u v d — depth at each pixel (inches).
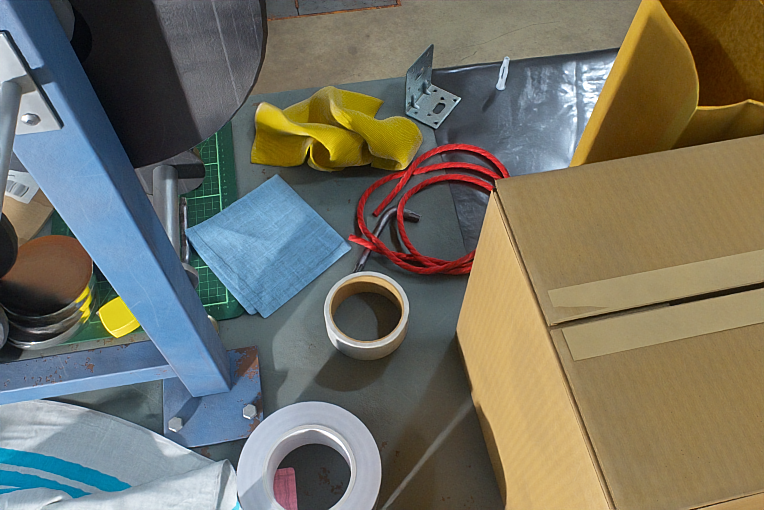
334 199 31.89
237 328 28.38
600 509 15.15
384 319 28.66
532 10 89.63
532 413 19.06
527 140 33.84
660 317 16.62
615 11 89.66
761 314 16.69
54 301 26.65
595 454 15.08
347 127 31.03
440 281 29.64
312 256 30.05
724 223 18.10
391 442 25.95
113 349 24.27
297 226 30.87
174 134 16.51
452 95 35.25
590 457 15.22
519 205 18.36
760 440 15.08
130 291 18.71
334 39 86.43
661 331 16.42
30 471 25.22
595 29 87.80
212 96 15.66
